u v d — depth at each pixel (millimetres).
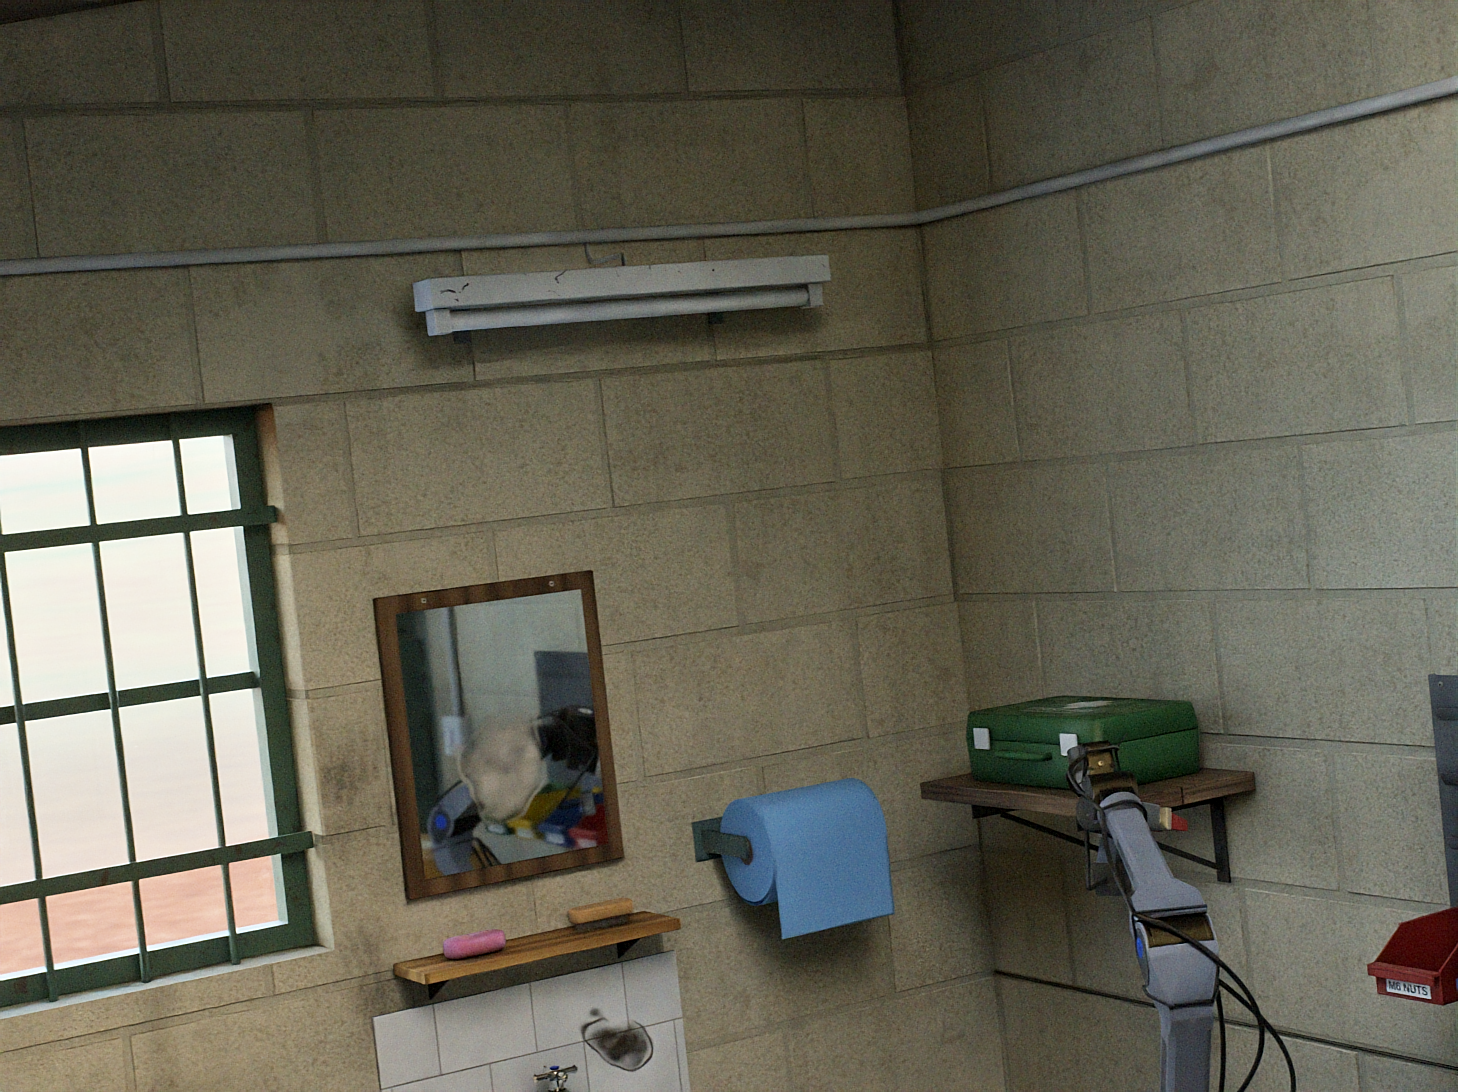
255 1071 3301
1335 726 3201
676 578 3643
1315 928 3277
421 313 3446
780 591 3734
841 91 3813
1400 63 2978
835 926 3551
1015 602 3770
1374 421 3081
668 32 3656
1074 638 3655
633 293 3435
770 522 3728
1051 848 3760
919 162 3858
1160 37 3344
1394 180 3007
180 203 3274
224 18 3309
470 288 3309
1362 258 3067
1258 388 3254
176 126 3274
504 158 3516
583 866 3556
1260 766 3334
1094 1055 3726
